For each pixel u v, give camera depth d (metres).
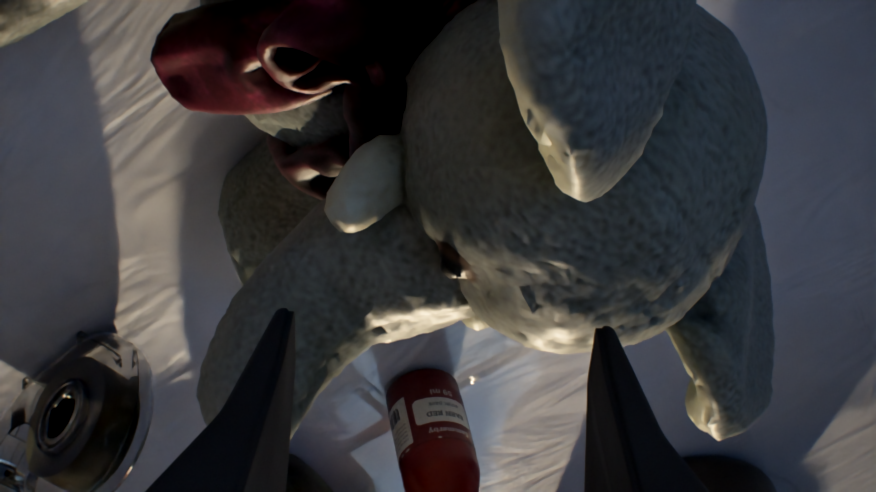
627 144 0.211
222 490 0.153
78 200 0.449
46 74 0.406
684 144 0.238
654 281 0.247
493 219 0.240
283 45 0.271
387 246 0.271
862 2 0.449
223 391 0.274
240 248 0.428
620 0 0.194
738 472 0.642
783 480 0.695
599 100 0.196
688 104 0.240
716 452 0.656
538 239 0.239
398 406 0.541
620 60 0.201
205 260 0.483
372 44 0.269
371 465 0.602
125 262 0.475
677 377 0.598
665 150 0.235
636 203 0.235
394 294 0.274
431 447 0.517
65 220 0.454
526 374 0.573
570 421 0.607
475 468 0.519
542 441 0.615
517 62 0.192
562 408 0.598
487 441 0.605
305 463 0.572
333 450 0.587
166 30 0.328
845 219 0.538
